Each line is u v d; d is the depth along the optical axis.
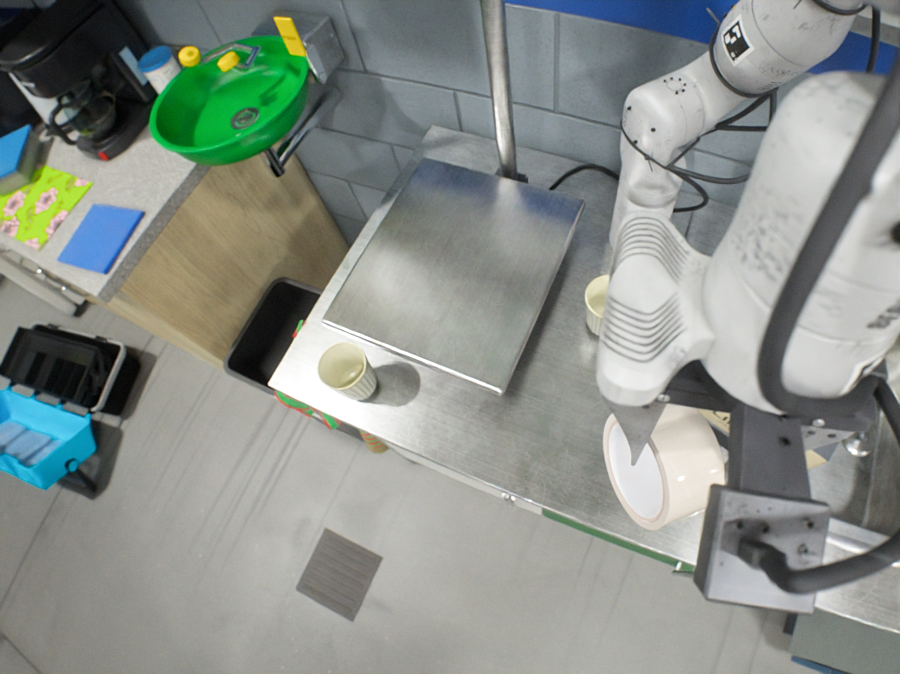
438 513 1.568
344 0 0.823
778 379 0.132
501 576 1.473
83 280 0.943
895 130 0.084
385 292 0.771
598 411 0.754
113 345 1.778
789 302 0.112
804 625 1.213
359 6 0.824
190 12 0.981
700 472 0.340
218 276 1.242
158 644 1.418
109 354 1.882
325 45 0.884
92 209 1.022
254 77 0.898
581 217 0.908
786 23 0.371
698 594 1.403
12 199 1.084
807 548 0.163
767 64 0.418
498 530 1.533
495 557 1.498
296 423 1.728
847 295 0.130
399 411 0.776
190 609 1.467
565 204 0.818
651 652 1.345
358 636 1.417
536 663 1.357
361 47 0.914
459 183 0.853
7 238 1.028
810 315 0.143
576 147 0.939
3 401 1.708
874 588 0.607
